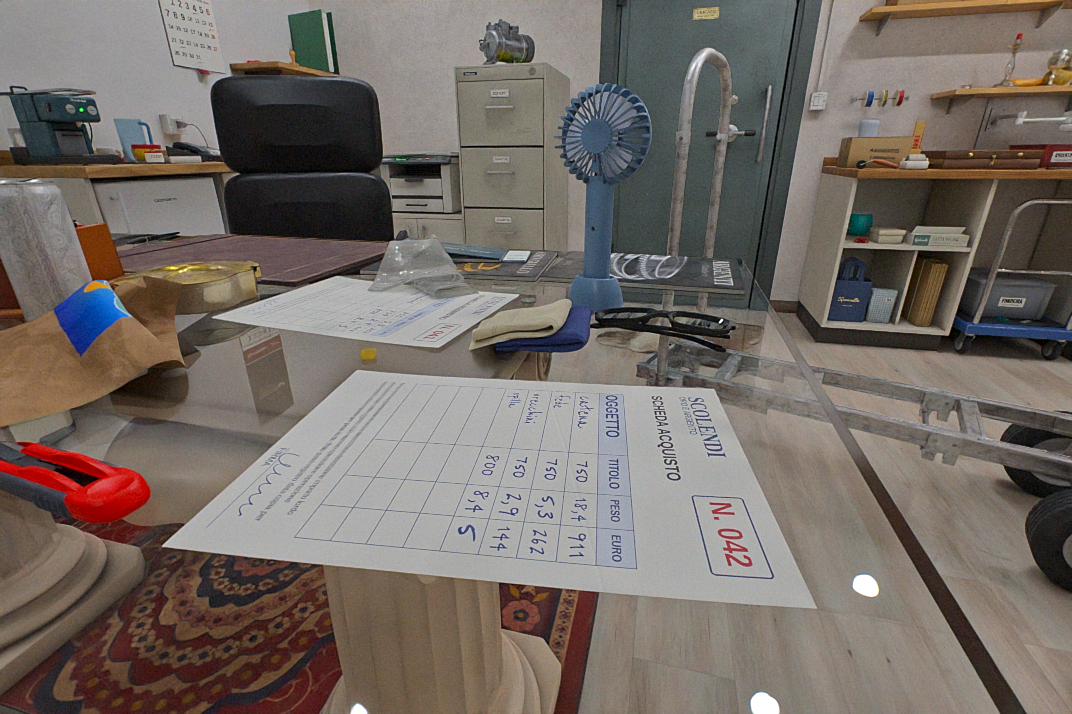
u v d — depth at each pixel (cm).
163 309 54.8
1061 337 229.8
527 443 32.8
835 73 263.5
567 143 55.3
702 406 37.2
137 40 219.4
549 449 32.2
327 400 38.3
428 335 51.8
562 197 302.1
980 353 248.4
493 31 247.0
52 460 29.0
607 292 58.8
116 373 39.6
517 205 266.5
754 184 291.3
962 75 251.2
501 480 29.2
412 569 23.0
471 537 24.9
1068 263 244.7
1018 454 118.9
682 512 26.4
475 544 24.4
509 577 22.5
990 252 275.2
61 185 159.6
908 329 246.7
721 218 302.3
